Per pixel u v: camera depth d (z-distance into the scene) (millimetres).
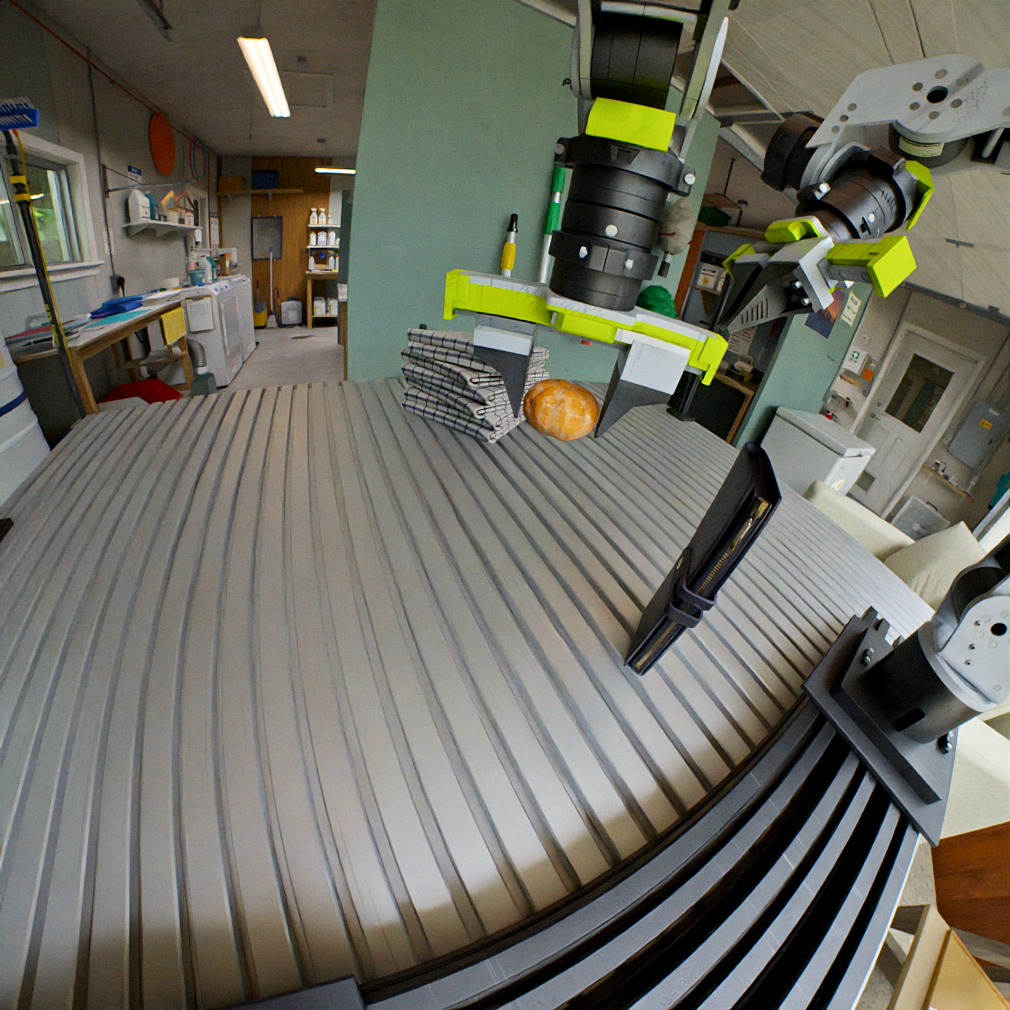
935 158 96
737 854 137
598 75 104
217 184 3195
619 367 231
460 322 1022
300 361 3533
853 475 1850
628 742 235
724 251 2249
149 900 93
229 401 591
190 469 406
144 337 2231
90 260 1335
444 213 797
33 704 141
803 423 1697
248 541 332
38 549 242
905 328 2250
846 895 104
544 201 852
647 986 86
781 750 192
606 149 124
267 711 210
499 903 141
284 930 107
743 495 180
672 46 81
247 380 2958
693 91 95
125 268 1750
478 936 130
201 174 2651
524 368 235
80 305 1340
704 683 285
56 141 763
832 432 1689
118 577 264
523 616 321
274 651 248
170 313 1701
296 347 3986
